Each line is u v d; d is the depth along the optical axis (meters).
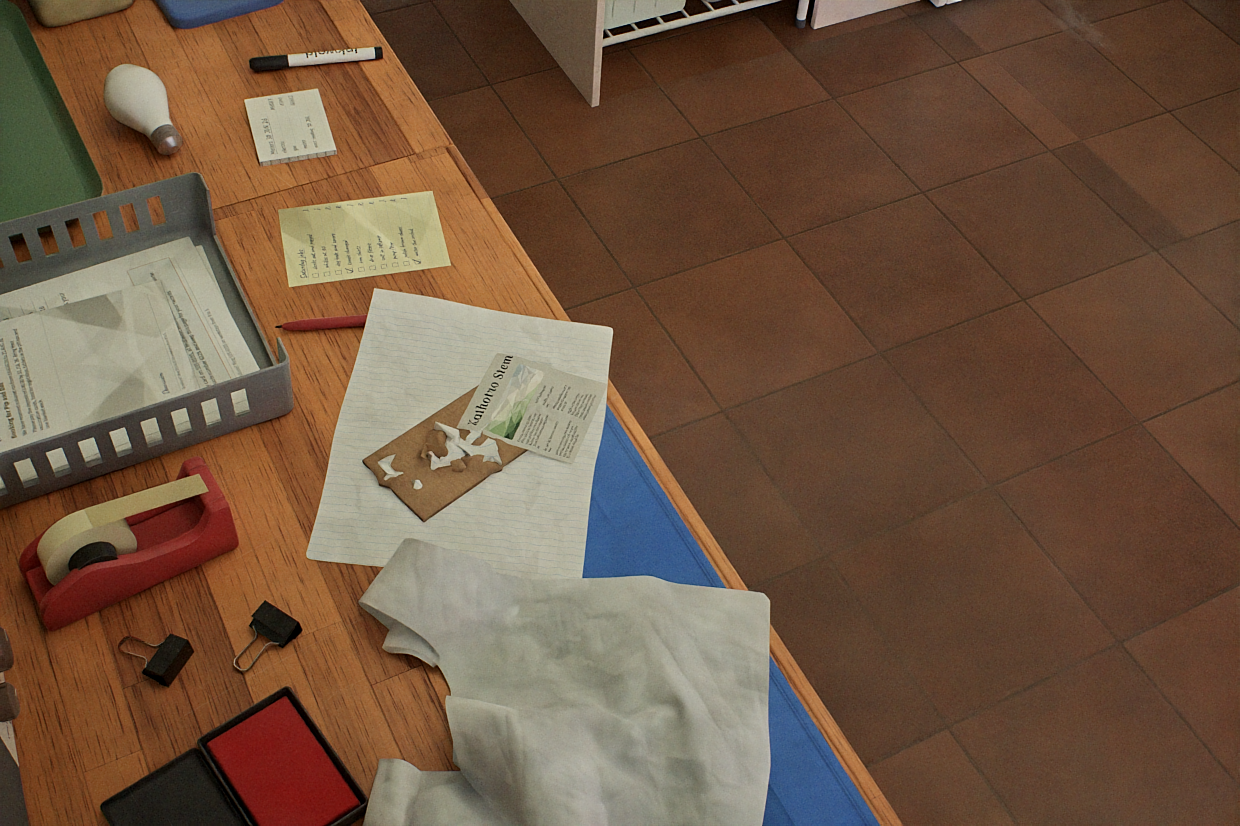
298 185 1.334
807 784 0.966
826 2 3.106
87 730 0.962
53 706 0.972
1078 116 3.000
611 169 2.798
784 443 2.366
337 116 1.404
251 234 1.287
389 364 1.192
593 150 2.833
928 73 3.069
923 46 3.133
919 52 3.117
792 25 3.156
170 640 0.994
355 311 1.232
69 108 1.388
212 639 1.013
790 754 0.980
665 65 3.032
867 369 2.487
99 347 1.179
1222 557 2.265
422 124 1.403
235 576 1.049
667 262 2.635
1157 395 2.487
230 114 1.396
